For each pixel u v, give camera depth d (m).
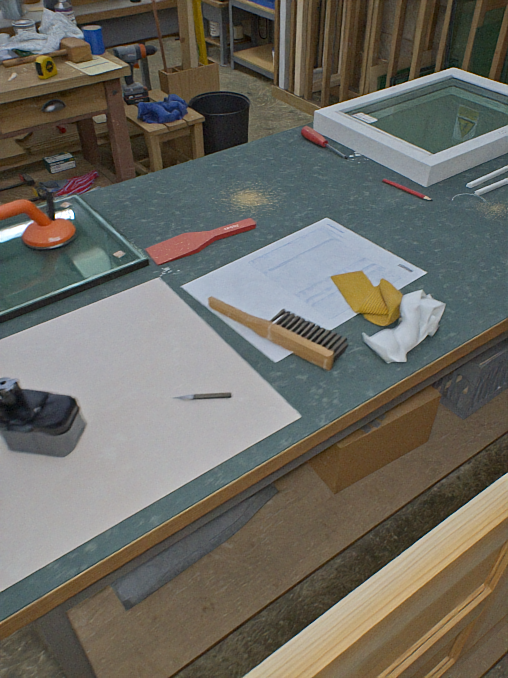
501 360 1.714
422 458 1.692
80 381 1.032
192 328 1.133
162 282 1.242
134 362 1.066
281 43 4.055
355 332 1.122
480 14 2.800
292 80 4.128
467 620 1.093
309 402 0.993
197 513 0.869
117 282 1.246
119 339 1.112
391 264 1.282
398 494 1.606
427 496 1.856
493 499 0.828
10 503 0.855
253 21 4.785
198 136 2.918
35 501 0.857
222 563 1.466
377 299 1.173
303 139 1.757
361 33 4.041
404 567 0.757
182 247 1.325
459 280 1.239
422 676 1.244
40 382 1.032
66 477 0.886
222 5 4.507
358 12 3.942
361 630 0.701
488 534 0.802
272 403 0.990
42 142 3.227
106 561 0.798
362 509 1.573
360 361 1.064
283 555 1.480
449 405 1.815
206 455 0.913
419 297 1.085
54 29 2.526
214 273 1.265
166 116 2.782
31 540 0.812
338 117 1.728
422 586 0.743
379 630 0.735
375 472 1.658
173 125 2.789
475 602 1.064
